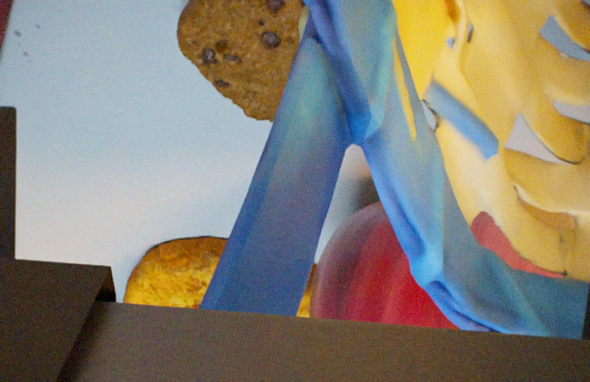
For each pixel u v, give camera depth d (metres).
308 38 0.177
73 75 0.373
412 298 0.323
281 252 0.166
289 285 0.169
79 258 0.436
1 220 0.151
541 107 0.240
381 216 0.339
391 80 0.189
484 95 0.224
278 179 0.166
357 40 0.177
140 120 0.380
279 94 0.339
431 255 0.204
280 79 0.335
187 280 0.409
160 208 0.406
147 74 0.365
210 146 0.380
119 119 0.382
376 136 0.187
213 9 0.324
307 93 0.175
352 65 0.178
